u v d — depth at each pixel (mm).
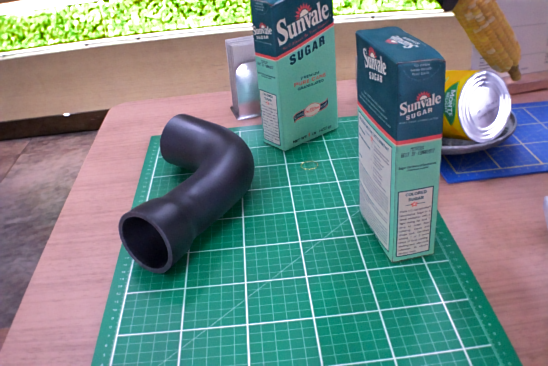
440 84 405
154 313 449
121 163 690
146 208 474
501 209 540
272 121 665
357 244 507
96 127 2685
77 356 416
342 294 452
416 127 419
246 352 406
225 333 424
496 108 592
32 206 2120
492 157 625
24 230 1977
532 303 425
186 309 451
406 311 429
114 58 2628
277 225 543
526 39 772
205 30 2655
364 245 505
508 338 393
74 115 2649
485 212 538
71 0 2583
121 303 462
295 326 425
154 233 519
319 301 447
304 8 616
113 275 495
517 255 478
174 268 498
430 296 440
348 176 613
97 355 412
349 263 485
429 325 413
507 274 458
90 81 2647
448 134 612
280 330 423
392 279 462
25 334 440
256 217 558
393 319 422
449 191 576
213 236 536
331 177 614
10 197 2195
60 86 2648
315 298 451
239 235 534
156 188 623
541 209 534
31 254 1845
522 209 537
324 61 660
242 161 564
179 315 445
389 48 418
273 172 633
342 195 581
